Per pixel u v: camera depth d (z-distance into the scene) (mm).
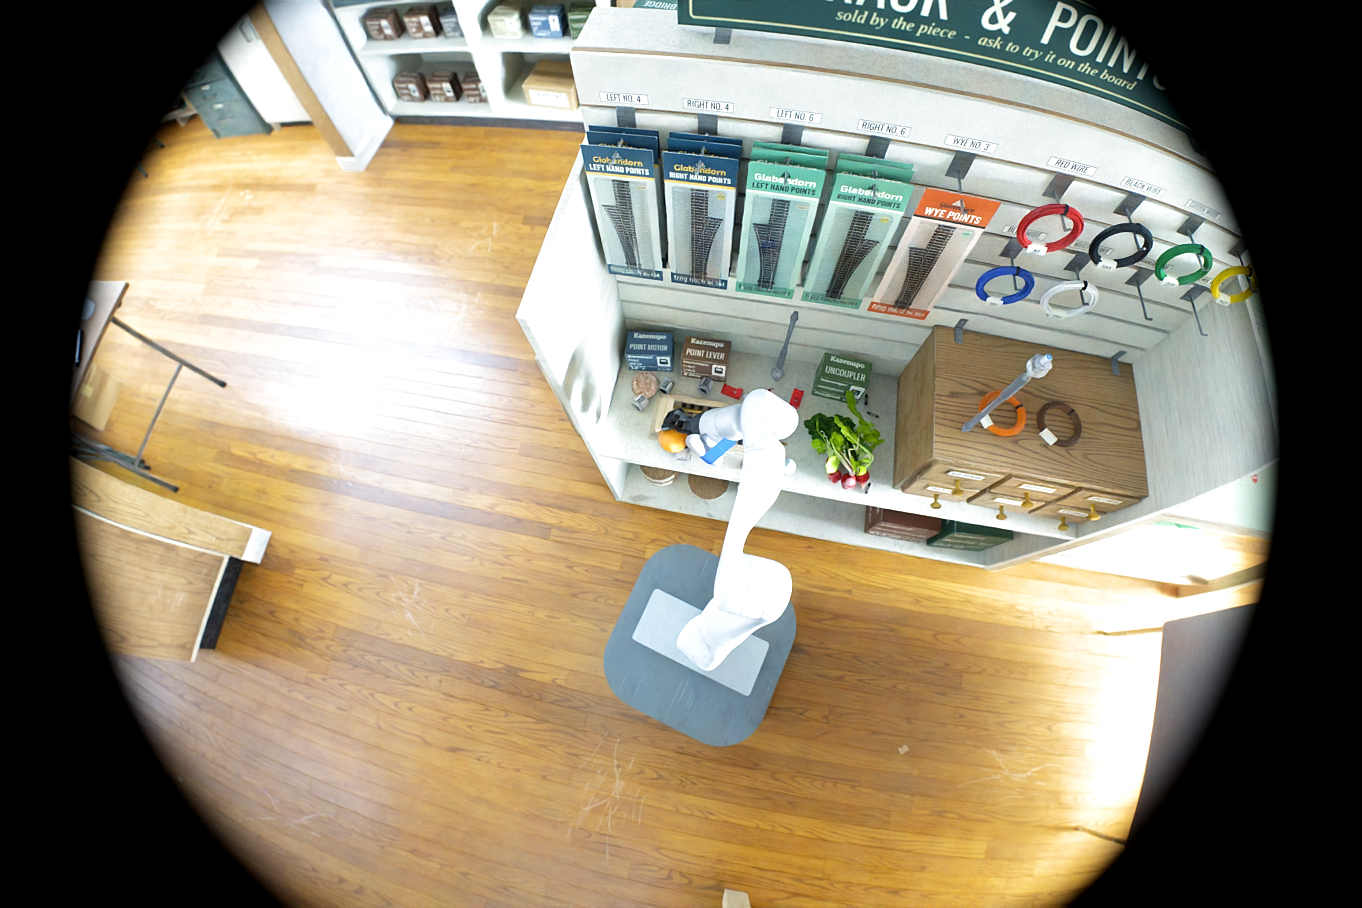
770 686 1381
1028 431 1045
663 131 837
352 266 2340
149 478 1824
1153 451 991
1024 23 604
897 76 690
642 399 1353
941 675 1636
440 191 2483
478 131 2632
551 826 1523
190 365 1947
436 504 1911
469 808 1545
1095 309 979
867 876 1434
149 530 1375
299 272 2349
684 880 1456
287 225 2471
